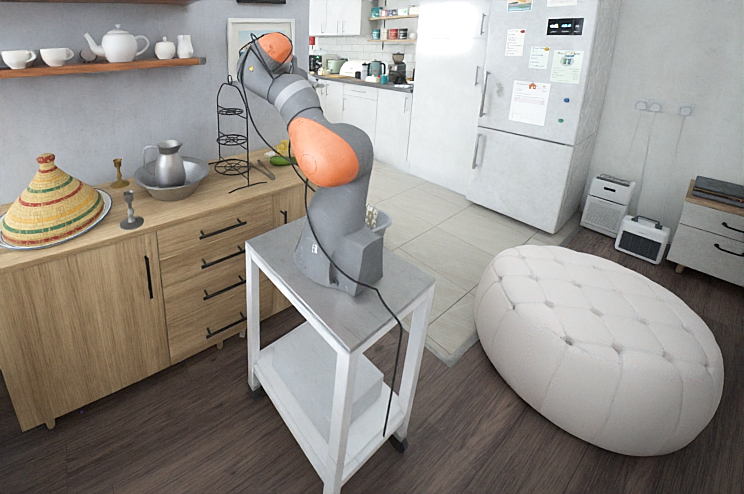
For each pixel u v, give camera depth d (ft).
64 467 3.050
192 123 4.977
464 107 8.098
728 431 2.618
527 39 6.485
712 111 5.245
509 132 7.071
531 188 6.676
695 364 2.516
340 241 2.657
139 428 3.451
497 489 2.683
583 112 5.904
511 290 3.800
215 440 3.327
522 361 3.371
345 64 13.219
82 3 3.968
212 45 4.924
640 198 6.312
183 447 3.263
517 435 3.118
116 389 3.540
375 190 9.056
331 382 3.046
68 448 3.228
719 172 5.194
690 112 5.496
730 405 2.855
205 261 3.844
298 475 2.981
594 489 2.511
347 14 12.503
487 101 7.353
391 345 4.380
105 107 4.311
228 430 3.425
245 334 4.684
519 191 6.897
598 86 6.224
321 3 13.788
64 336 3.147
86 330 3.252
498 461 2.912
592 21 5.493
